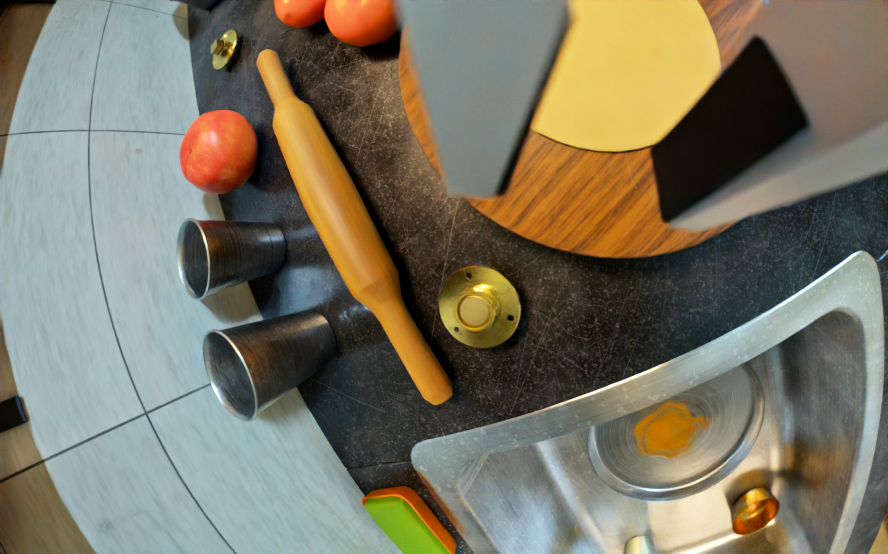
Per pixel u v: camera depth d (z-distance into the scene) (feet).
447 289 0.715
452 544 0.912
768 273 0.514
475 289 0.672
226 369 0.770
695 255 0.576
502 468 1.153
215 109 1.021
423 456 0.910
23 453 0.213
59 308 0.449
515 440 0.792
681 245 0.490
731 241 0.540
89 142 0.599
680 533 1.233
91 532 0.285
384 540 1.029
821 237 0.441
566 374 0.721
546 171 0.550
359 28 0.616
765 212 0.497
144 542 0.399
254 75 0.913
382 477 1.005
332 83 0.803
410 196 0.780
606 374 0.687
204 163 0.750
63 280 0.477
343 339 0.937
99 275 0.591
